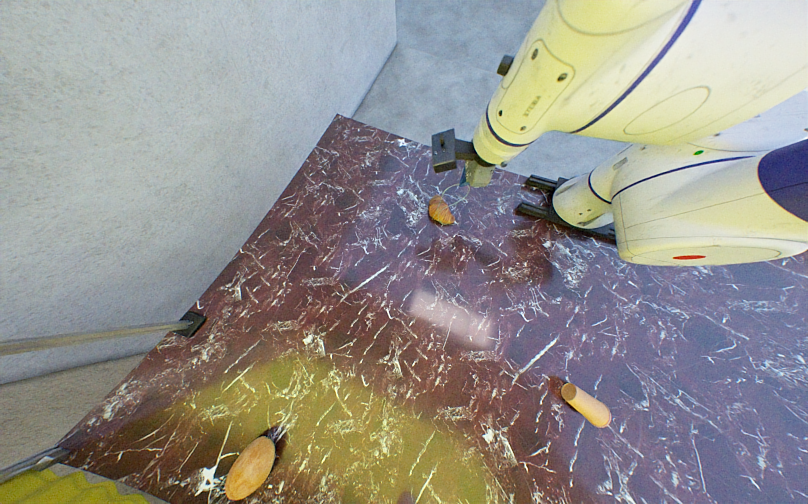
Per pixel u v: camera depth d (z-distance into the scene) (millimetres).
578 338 609
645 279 663
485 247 697
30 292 832
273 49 1136
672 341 612
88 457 552
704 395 578
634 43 187
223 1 945
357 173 796
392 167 805
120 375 1011
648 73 211
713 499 527
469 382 573
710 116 237
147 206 932
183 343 613
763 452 553
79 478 539
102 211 855
